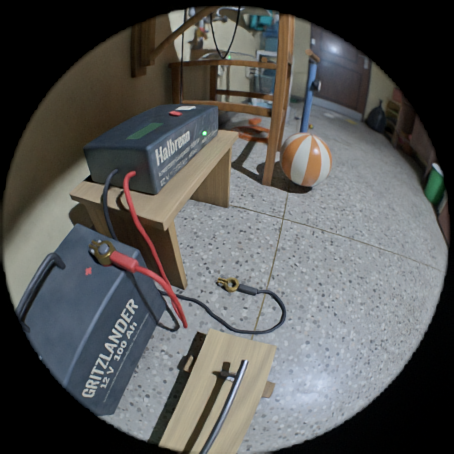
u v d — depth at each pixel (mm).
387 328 365
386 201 757
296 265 518
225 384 278
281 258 533
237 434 203
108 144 272
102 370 211
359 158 1064
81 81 267
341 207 693
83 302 216
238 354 320
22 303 152
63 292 219
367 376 286
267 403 284
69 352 161
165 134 283
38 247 308
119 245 286
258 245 561
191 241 564
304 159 601
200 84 796
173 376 322
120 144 266
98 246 261
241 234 586
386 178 932
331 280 484
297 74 2010
